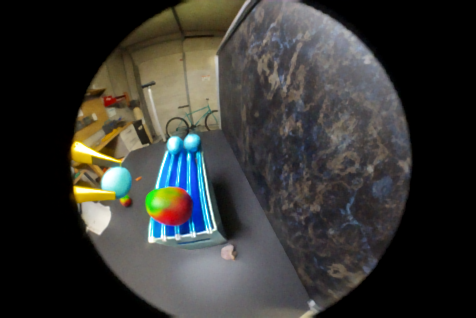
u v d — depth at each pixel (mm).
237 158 664
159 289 132
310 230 173
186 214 144
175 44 1154
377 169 57
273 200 324
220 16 758
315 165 153
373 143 59
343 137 96
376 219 52
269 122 257
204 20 806
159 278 164
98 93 531
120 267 125
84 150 59
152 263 198
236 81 386
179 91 1931
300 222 205
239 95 397
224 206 441
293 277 203
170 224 128
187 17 625
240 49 262
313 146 150
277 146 250
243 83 331
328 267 108
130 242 224
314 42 70
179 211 135
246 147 464
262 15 104
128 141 1115
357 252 65
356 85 56
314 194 162
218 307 129
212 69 1853
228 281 207
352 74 54
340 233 103
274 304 135
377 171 57
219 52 521
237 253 289
